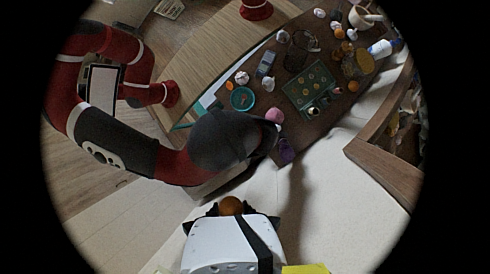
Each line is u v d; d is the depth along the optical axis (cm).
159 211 74.7
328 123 40.4
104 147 12.8
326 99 32.7
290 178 39.3
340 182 19.6
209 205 79.5
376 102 21.6
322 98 36.8
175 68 68.5
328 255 8.8
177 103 73.5
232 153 15.1
